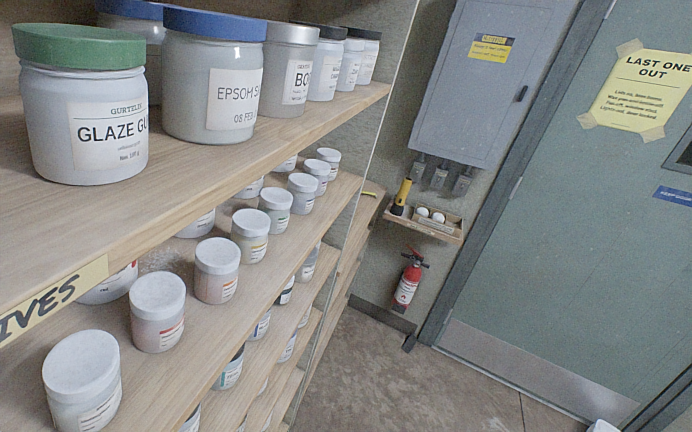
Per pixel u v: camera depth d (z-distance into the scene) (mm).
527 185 1483
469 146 1449
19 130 275
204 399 568
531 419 1653
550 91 1332
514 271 1618
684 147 1208
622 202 1343
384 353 1879
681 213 1268
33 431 295
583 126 1328
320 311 1098
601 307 1488
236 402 570
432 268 1810
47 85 184
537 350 1679
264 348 669
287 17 811
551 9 1190
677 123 1201
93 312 411
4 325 130
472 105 1397
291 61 379
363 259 2003
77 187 210
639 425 1552
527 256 1570
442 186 1612
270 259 542
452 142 1477
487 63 1328
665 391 1463
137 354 371
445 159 1589
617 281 1431
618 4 1182
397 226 1834
